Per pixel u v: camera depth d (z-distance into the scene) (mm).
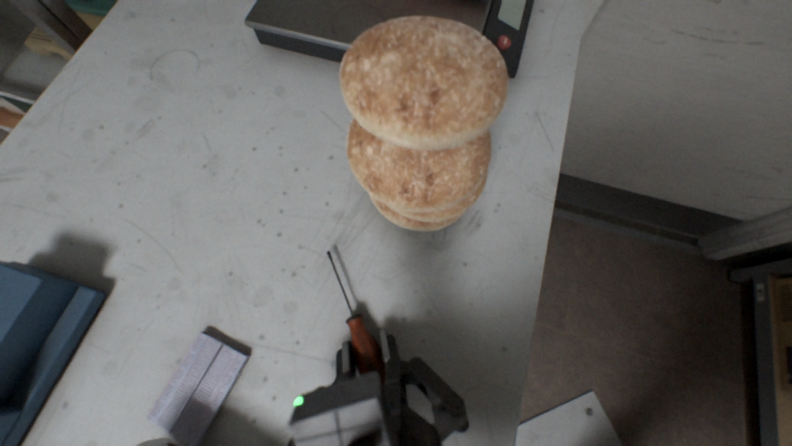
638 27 675
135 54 456
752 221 1109
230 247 362
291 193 383
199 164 397
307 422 144
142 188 387
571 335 1196
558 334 1197
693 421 1101
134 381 318
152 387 316
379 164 248
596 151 1037
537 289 343
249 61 449
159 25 473
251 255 358
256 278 350
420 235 364
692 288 1247
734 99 752
